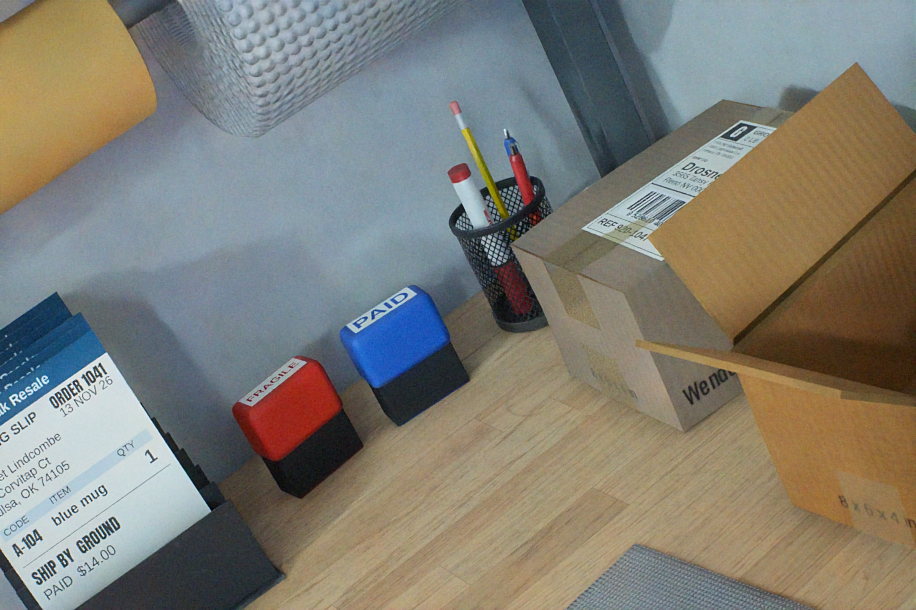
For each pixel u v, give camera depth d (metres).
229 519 1.085
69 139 0.998
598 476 1.053
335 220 1.310
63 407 1.064
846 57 1.156
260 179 1.269
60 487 1.062
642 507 1.001
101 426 1.073
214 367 1.278
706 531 0.950
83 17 0.992
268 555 1.148
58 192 1.184
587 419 1.120
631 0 1.354
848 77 0.961
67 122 0.990
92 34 0.990
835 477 0.873
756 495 0.958
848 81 0.960
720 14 1.258
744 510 0.951
